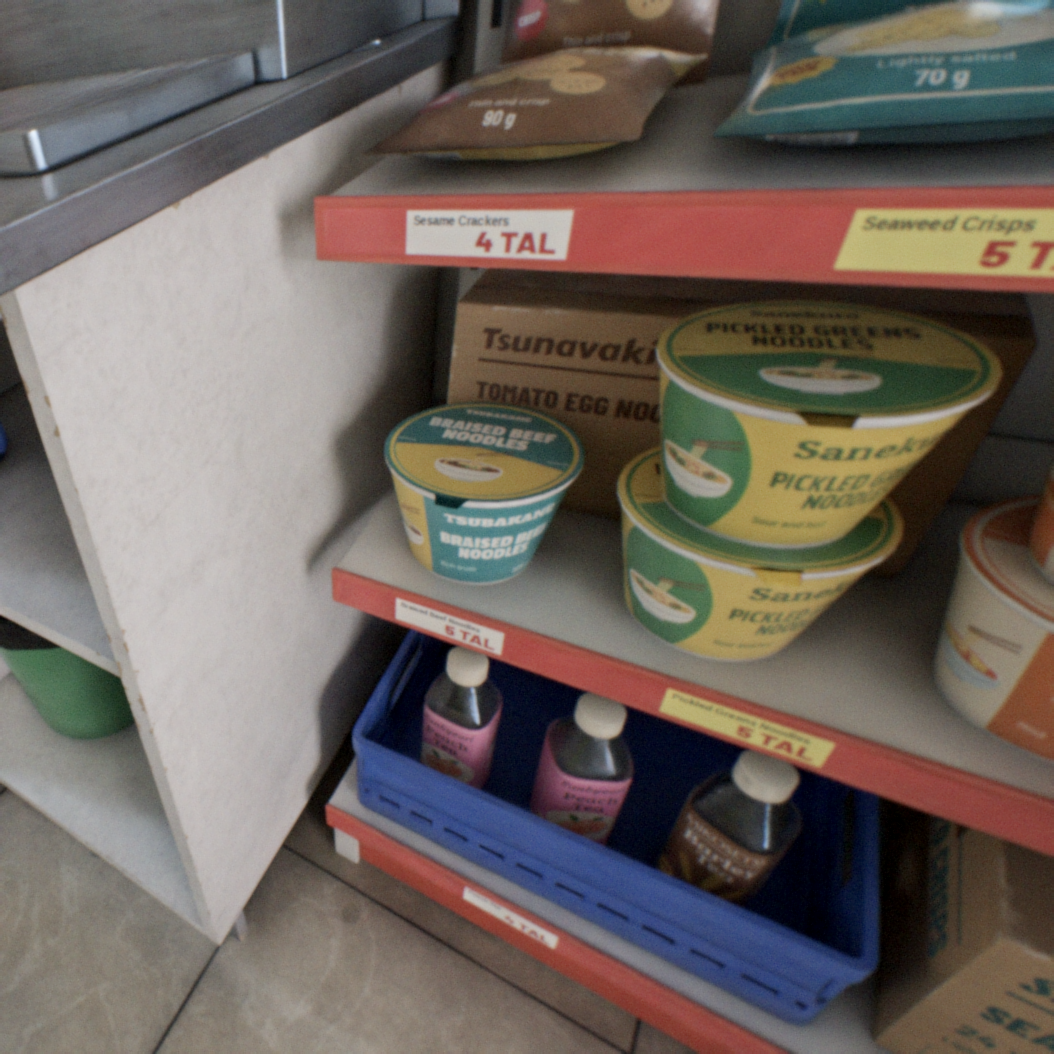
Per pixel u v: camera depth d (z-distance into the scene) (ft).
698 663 1.611
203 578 1.740
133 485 1.423
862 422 1.140
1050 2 1.061
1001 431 1.748
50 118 1.277
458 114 1.338
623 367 1.772
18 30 1.952
